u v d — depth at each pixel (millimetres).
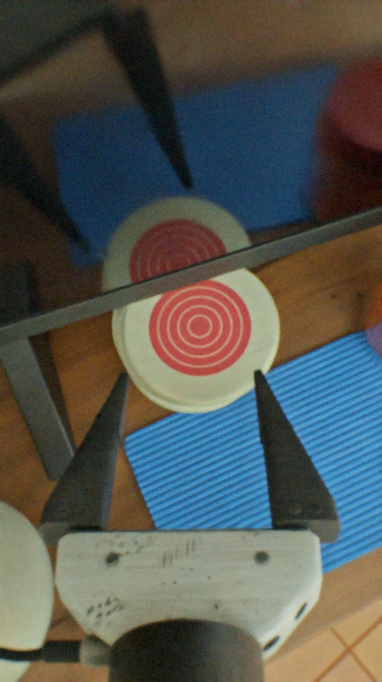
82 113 188
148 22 162
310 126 235
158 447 390
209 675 186
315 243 352
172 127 209
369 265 422
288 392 396
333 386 395
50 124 188
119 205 246
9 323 327
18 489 390
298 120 229
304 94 214
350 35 192
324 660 846
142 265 308
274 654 353
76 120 190
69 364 414
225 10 167
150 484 383
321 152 257
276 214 301
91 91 180
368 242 427
